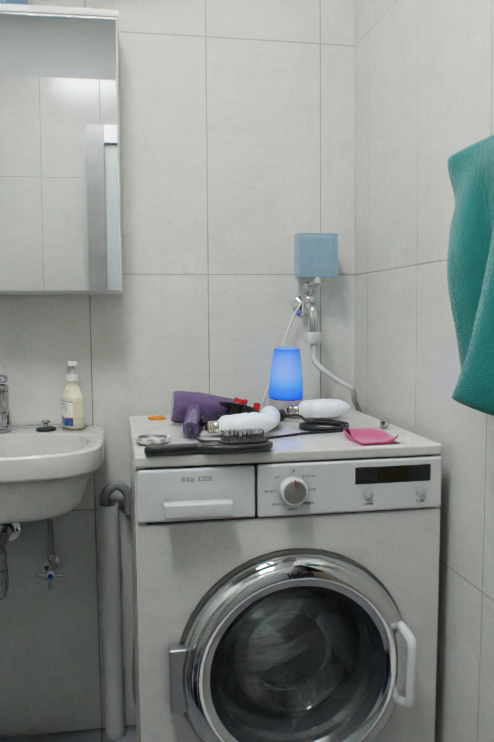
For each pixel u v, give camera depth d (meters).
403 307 1.572
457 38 1.291
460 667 1.332
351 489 1.309
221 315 1.830
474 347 0.977
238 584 1.250
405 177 1.543
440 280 1.389
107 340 1.784
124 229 1.770
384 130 1.656
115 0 1.723
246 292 1.837
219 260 1.818
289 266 1.851
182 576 1.269
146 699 1.275
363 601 1.286
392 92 1.602
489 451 1.217
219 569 1.280
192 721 1.258
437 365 1.410
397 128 1.579
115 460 1.810
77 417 1.704
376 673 1.321
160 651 1.273
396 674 1.306
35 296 1.745
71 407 1.699
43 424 1.772
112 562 1.770
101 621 1.836
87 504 1.806
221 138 1.795
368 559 1.330
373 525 1.326
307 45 1.815
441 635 1.412
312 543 1.308
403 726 1.370
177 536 1.262
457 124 1.302
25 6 1.566
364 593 1.282
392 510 1.333
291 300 1.859
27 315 1.745
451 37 1.314
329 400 1.652
